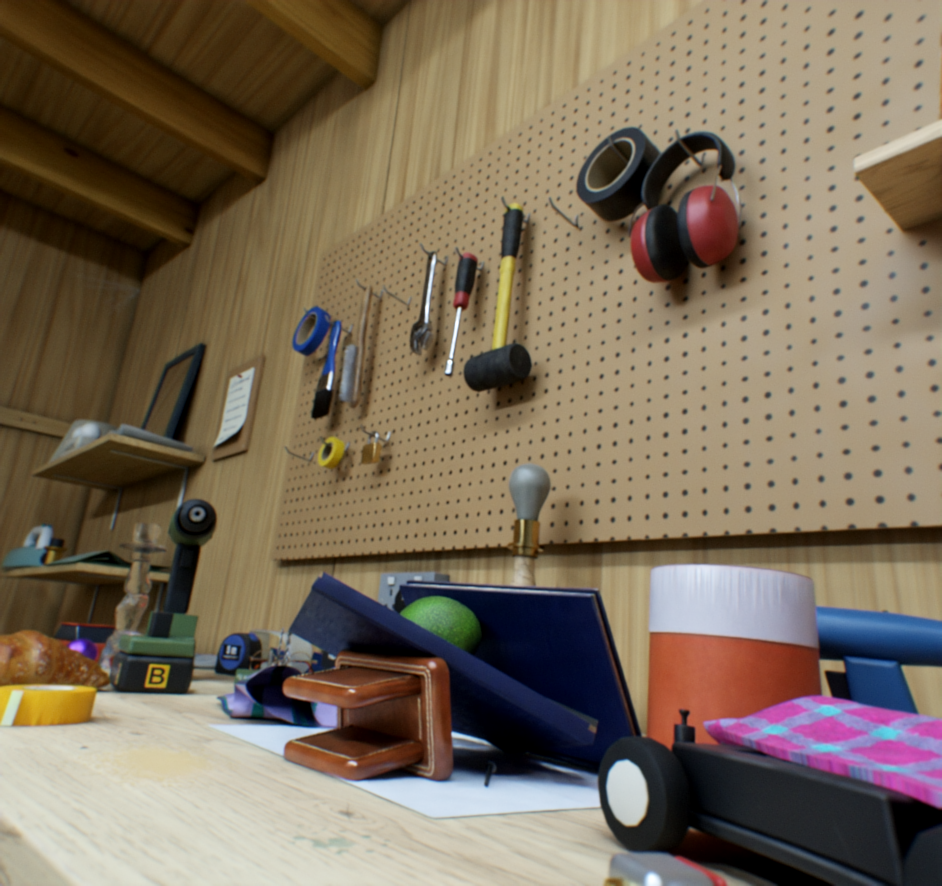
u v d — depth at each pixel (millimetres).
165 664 767
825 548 735
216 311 2319
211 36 1988
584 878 253
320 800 330
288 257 1990
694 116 981
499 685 419
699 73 995
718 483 811
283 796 332
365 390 1446
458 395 1211
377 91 1827
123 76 2023
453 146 1483
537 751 525
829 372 752
